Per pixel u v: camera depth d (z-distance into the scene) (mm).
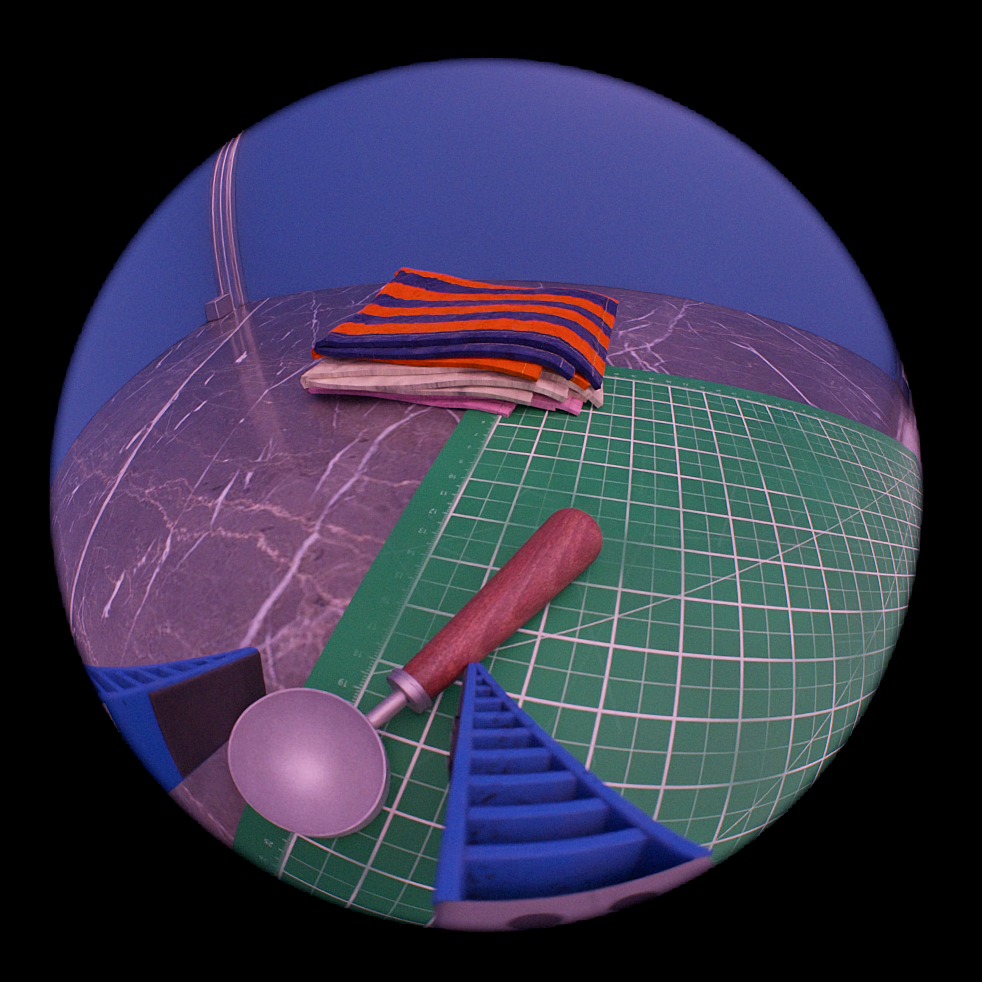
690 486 204
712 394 274
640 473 213
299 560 186
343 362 286
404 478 226
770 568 160
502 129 386
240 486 231
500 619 132
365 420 274
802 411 259
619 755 113
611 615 153
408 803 104
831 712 99
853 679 105
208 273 566
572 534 154
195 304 563
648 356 329
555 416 257
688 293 469
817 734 95
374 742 108
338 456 246
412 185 468
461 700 93
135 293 408
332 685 137
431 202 481
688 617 149
